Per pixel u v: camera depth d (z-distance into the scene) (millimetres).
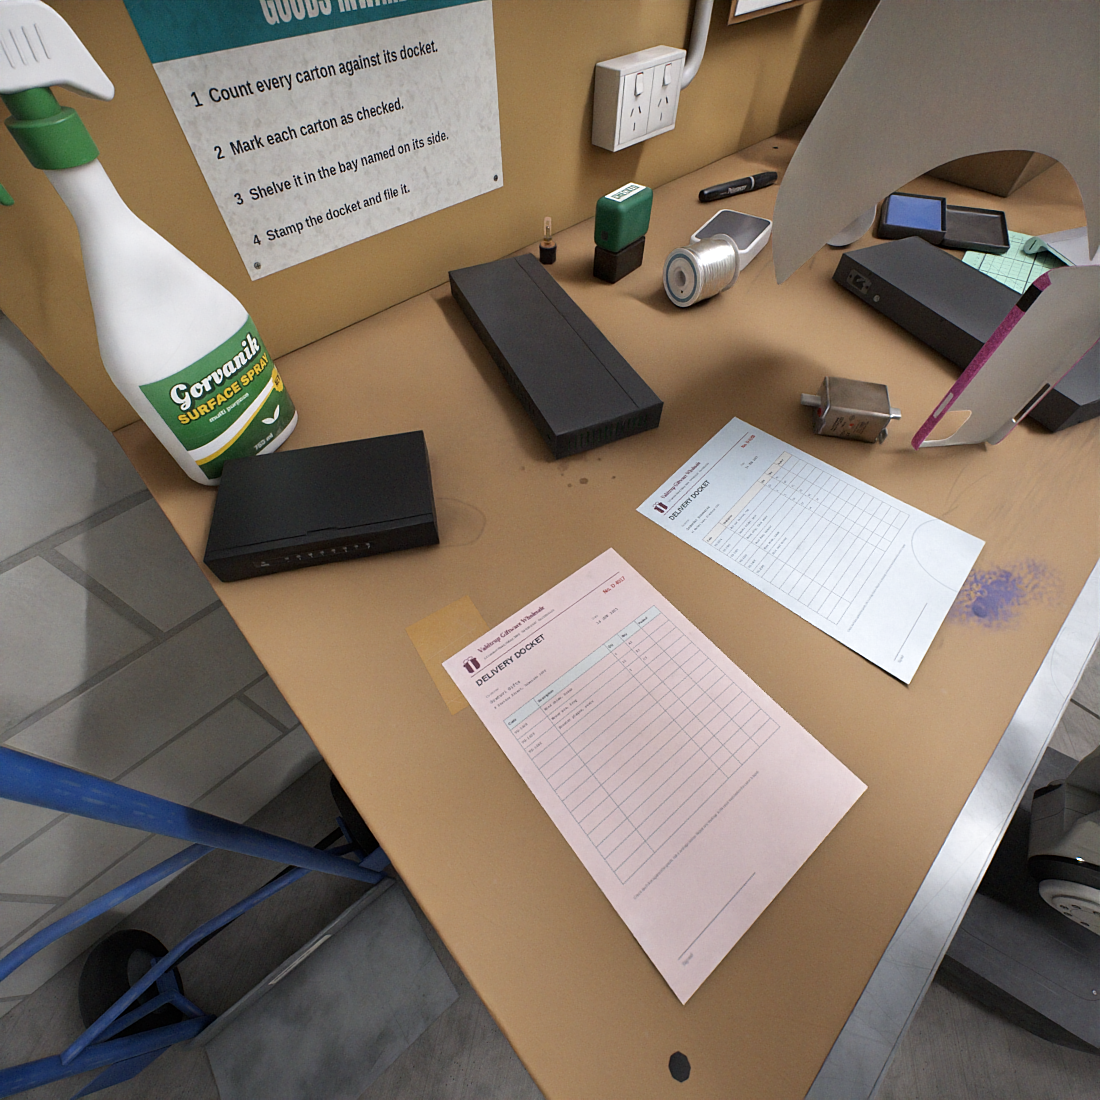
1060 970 810
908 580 363
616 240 560
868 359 514
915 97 365
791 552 379
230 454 408
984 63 350
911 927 251
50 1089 867
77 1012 924
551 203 644
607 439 441
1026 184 752
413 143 492
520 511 405
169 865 506
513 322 506
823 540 385
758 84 776
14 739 618
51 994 938
